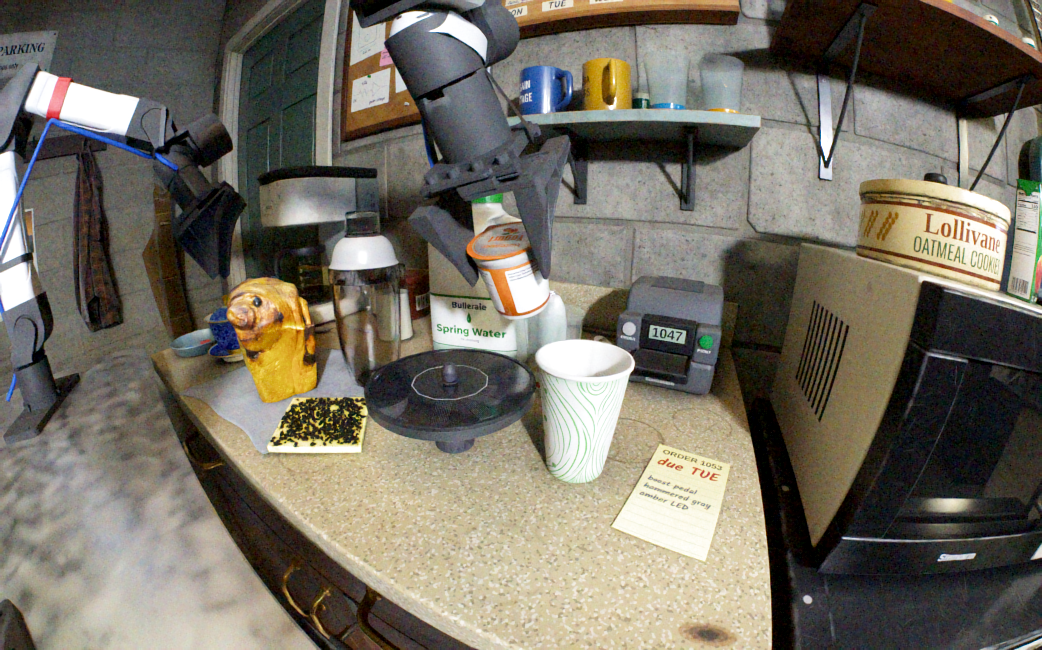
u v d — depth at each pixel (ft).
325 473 0.943
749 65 1.483
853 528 0.594
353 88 2.634
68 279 2.532
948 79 0.732
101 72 2.111
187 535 0.489
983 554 0.349
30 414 0.562
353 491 0.888
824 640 0.487
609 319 2.235
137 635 0.236
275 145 3.714
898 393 0.541
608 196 2.090
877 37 0.803
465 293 1.611
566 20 1.718
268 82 3.547
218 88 3.917
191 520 0.530
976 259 0.473
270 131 3.710
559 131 1.742
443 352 1.297
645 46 1.705
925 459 0.477
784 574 0.757
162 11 2.535
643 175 1.962
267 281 1.443
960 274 0.519
